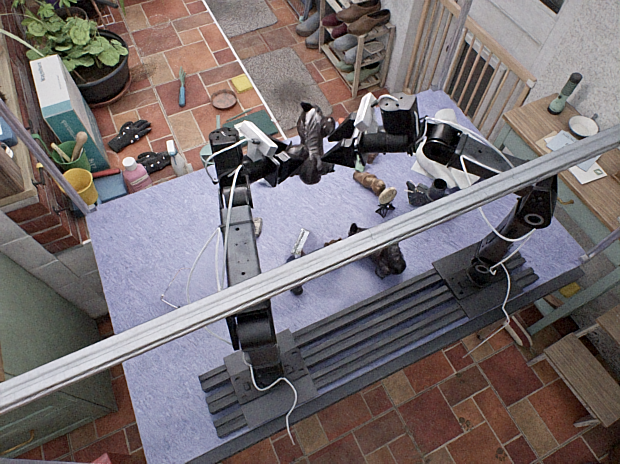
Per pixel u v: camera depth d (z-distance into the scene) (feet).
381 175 4.874
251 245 2.549
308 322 4.020
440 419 6.301
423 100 5.468
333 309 4.084
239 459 6.026
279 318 4.037
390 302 3.985
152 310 4.067
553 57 5.577
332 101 9.501
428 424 6.267
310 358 3.748
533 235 4.501
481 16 7.074
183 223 4.543
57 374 1.199
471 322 4.041
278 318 4.037
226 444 3.517
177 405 3.653
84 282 6.115
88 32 5.903
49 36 5.944
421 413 6.340
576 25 5.134
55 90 5.175
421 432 6.213
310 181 3.492
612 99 5.077
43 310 5.257
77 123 5.207
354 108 9.400
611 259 4.933
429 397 6.451
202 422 3.588
